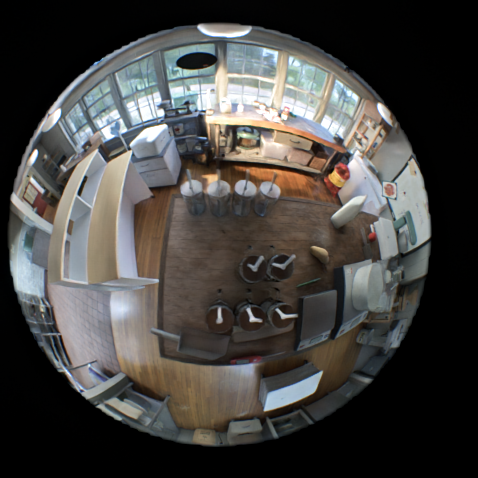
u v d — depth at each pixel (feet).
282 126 3.370
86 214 2.295
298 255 1.600
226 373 3.005
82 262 1.855
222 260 1.607
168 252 1.648
